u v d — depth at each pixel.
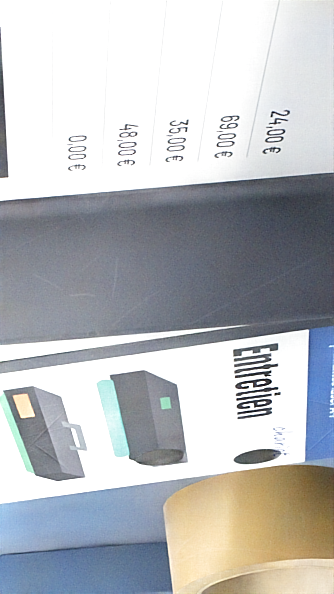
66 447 0.730
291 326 0.640
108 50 0.469
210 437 0.735
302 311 0.544
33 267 0.550
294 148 0.528
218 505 0.837
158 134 0.513
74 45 0.465
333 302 0.545
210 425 0.722
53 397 0.680
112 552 0.935
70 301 0.546
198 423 0.719
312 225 0.553
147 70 0.480
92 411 0.697
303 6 0.457
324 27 0.467
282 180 0.553
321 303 0.545
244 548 0.825
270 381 0.686
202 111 0.503
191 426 0.721
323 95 0.500
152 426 0.718
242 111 0.505
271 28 0.465
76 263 0.550
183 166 0.533
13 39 0.460
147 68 0.479
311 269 0.549
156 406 0.698
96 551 0.935
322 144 0.528
